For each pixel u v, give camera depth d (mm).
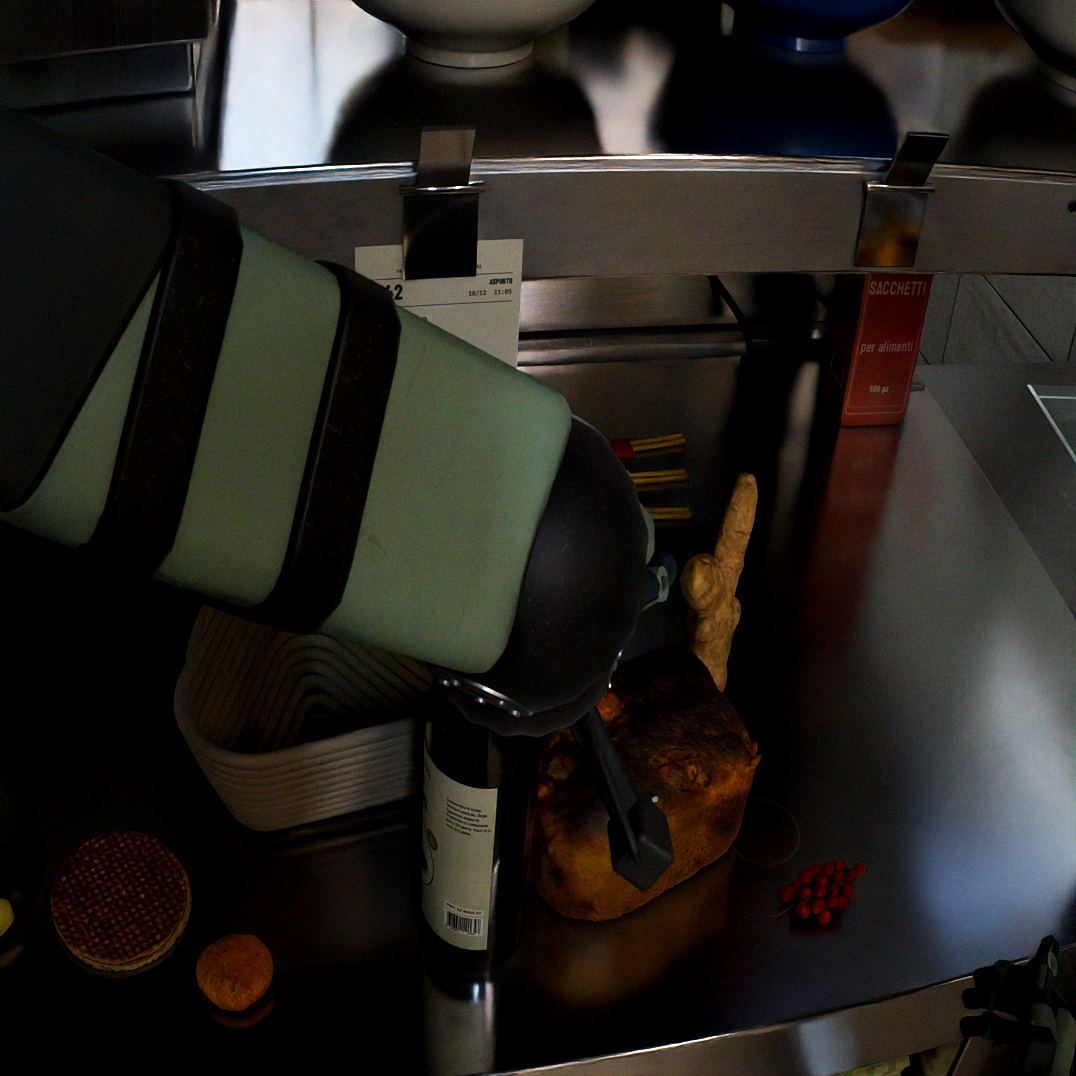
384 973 765
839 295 1222
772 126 544
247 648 890
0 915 741
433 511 265
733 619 933
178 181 222
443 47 564
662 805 767
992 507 1163
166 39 491
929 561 1097
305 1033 728
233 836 835
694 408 1251
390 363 251
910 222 541
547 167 503
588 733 434
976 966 783
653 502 1135
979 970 703
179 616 989
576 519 297
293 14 627
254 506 234
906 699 968
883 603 1051
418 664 900
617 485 310
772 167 520
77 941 749
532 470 285
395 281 513
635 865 431
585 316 1304
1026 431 1383
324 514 243
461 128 461
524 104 542
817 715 951
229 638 865
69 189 201
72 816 833
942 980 775
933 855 853
